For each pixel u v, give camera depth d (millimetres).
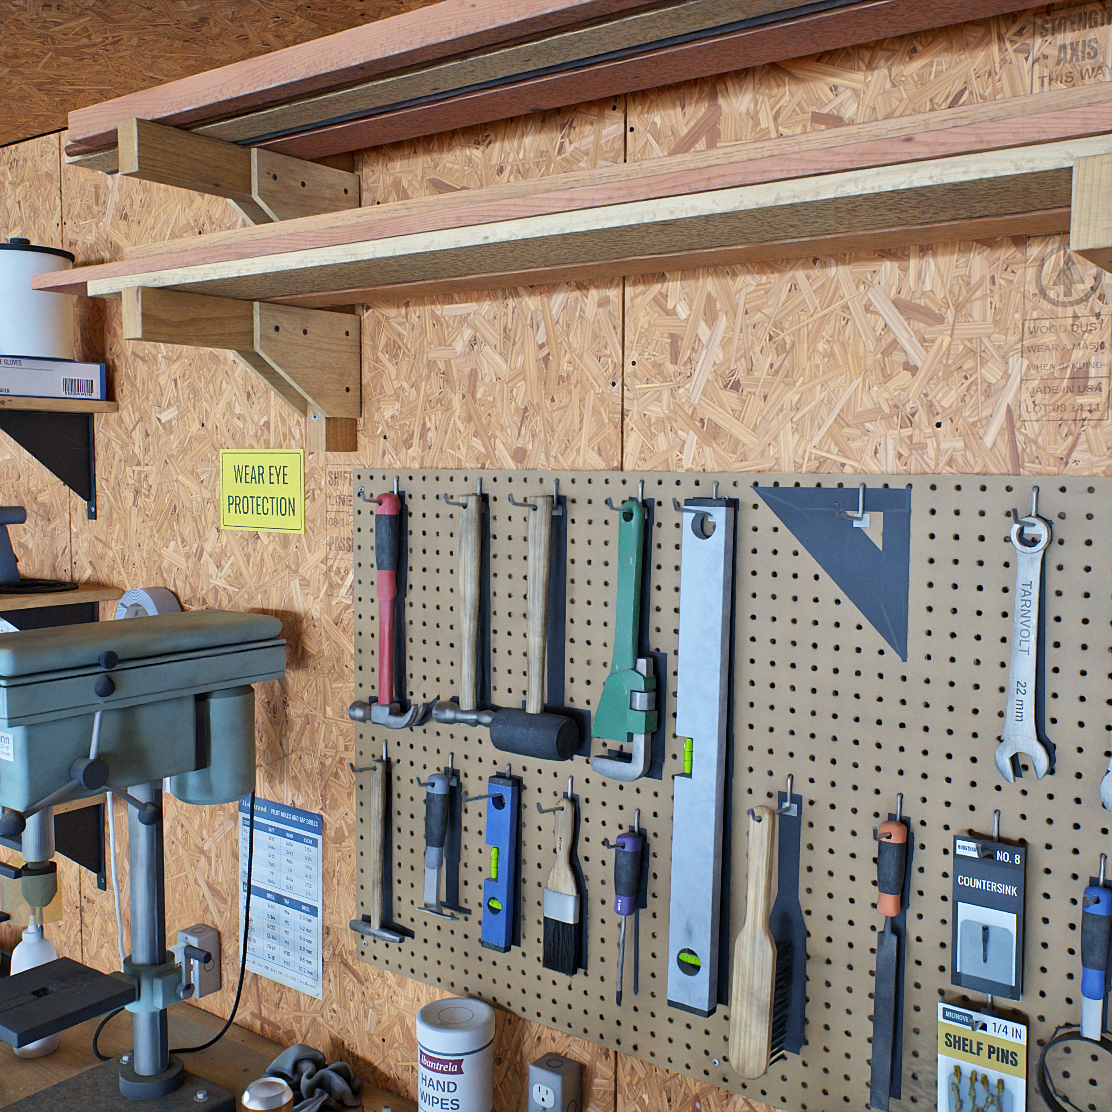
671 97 1421
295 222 1338
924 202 975
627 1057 1548
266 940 1961
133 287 1467
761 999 1294
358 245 1270
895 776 1284
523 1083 1655
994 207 992
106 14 1602
